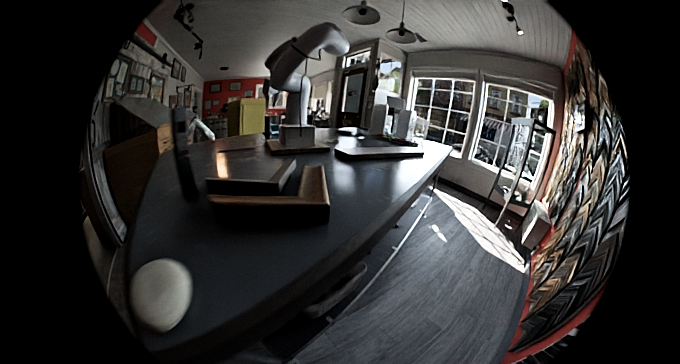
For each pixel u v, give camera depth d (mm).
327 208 213
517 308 539
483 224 1678
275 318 97
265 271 133
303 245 177
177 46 948
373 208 270
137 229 95
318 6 1214
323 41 328
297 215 208
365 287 700
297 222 214
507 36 809
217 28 1108
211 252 132
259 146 600
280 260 150
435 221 1703
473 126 2173
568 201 570
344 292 576
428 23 1354
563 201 644
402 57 2687
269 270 135
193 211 183
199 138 3493
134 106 399
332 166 445
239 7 805
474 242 1366
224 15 845
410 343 543
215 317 70
